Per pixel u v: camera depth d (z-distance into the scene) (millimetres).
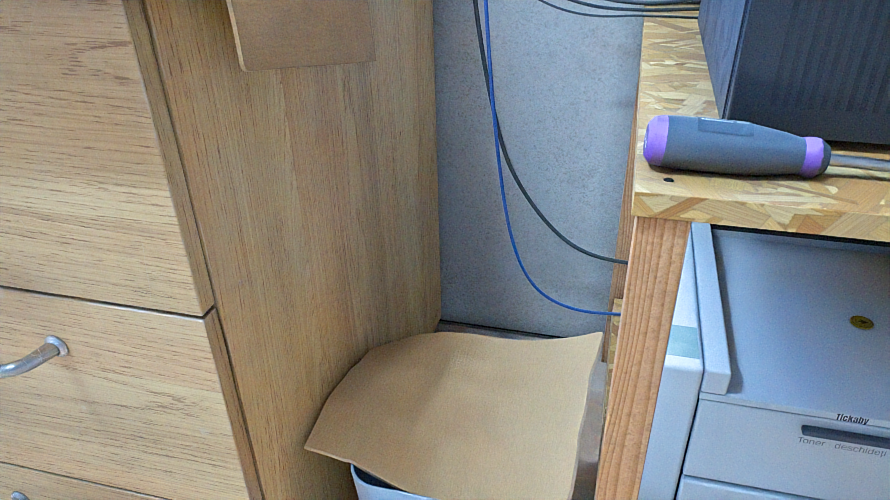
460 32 1003
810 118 465
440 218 1178
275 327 597
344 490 827
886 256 867
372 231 816
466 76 1036
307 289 653
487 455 709
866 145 482
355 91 712
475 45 1008
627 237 1056
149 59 402
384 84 796
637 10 850
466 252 1201
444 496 686
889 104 448
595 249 1134
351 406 717
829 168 451
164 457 591
